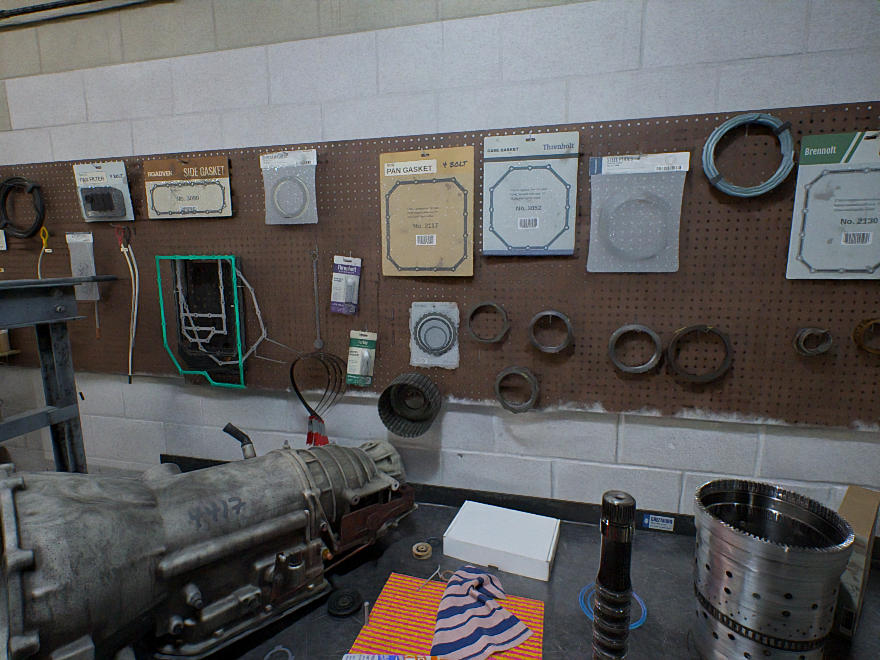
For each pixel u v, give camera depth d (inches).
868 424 50.61
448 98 57.01
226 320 65.54
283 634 43.43
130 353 70.60
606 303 55.21
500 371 59.71
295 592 44.82
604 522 22.66
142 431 77.61
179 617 37.64
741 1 48.29
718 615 37.87
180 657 37.56
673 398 55.11
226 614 39.53
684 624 44.27
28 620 28.48
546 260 56.09
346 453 54.12
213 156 64.77
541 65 53.88
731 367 53.02
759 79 49.01
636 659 40.47
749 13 48.29
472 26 55.03
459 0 54.90
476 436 63.26
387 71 58.24
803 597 33.86
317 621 44.95
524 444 61.74
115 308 73.28
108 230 71.18
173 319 70.90
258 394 70.76
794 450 53.90
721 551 36.63
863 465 52.44
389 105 58.92
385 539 57.95
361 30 58.36
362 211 60.76
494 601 46.69
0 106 73.90
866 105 46.20
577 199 54.14
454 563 53.32
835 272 48.37
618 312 55.04
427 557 54.23
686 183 51.14
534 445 61.43
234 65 63.14
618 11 51.12
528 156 53.89
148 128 67.97
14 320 59.16
